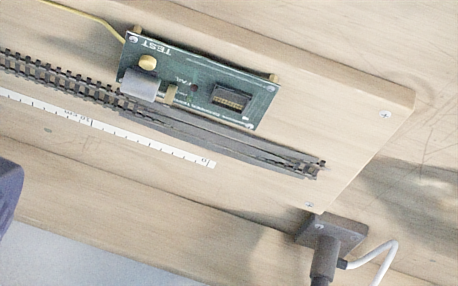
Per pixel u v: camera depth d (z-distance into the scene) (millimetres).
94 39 549
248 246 749
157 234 733
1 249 711
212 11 522
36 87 621
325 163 610
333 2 487
